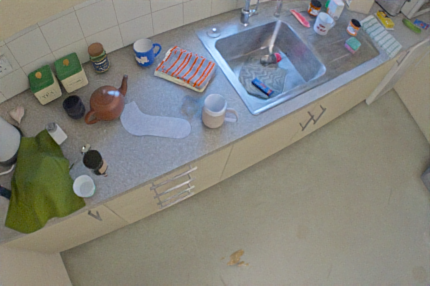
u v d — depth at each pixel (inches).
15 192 35.90
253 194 72.49
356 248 63.51
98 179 38.17
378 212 67.58
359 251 62.98
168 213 70.77
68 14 37.62
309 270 62.27
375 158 75.52
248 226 68.72
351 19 49.19
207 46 48.36
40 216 34.40
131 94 44.30
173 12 47.21
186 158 39.41
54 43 40.73
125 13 42.75
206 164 50.05
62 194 36.37
